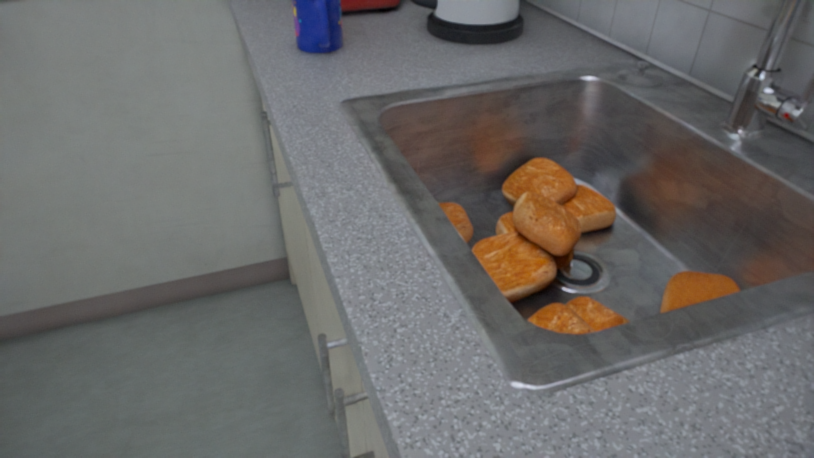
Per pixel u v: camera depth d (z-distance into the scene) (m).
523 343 0.422
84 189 1.475
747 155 0.659
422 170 0.853
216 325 1.692
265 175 1.626
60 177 1.438
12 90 1.294
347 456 0.730
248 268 1.789
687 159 0.732
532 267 0.692
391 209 0.572
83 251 1.571
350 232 0.540
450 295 0.468
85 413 1.443
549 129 0.894
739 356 0.416
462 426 0.367
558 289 0.726
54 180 1.437
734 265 0.688
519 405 0.380
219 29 1.365
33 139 1.367
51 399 1.478
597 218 0.810
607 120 0.867
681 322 0.440
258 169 1.608
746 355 0.416
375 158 0.652
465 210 0.874
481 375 0.401
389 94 0.803
